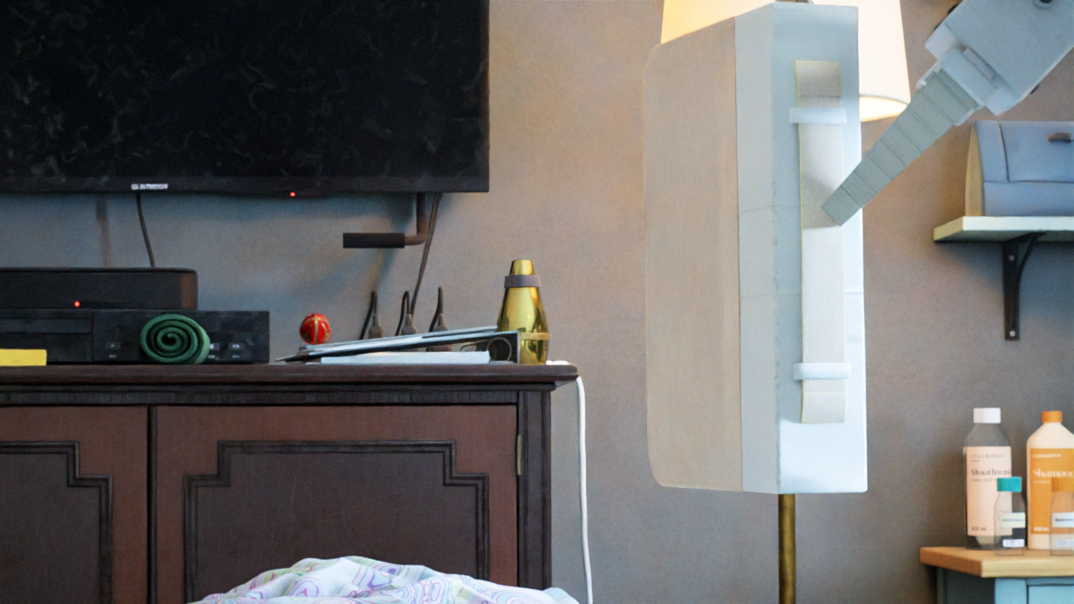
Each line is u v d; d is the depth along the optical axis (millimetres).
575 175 3927
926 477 3928
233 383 3135
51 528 3118
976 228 3743
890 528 3921
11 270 3435
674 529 3903
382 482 3143
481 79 3835
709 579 3901
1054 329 3953
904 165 1262
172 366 3108
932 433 3933
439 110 3831
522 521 3148
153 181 3810
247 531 3130
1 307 3431
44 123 3800
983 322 3947
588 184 3927
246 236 3895
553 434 3902
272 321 3889
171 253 3887
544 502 3149
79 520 3120
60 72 3801
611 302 3918
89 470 3125
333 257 3900
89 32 3802
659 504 3904
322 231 3901
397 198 3910
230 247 3892
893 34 3387
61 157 3802
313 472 3139
